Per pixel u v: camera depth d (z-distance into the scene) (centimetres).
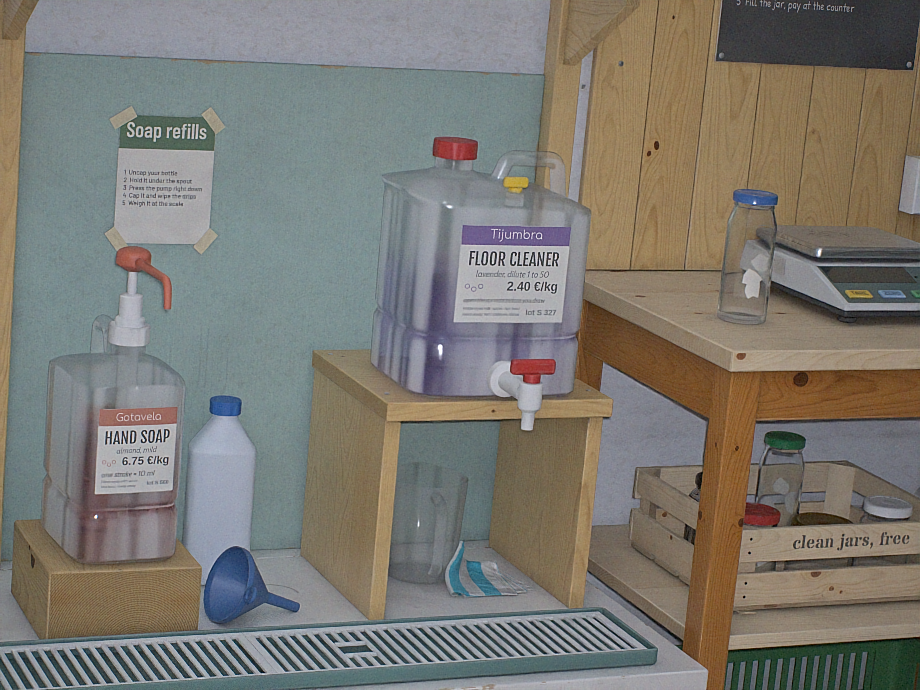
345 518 306.6
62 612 278.2
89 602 279.2
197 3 303.9
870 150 348.2
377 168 316.8
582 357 333.4
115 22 300.2
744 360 290.7
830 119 344.2
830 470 347.0
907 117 349.4
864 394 302.5
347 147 314.3
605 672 288.3
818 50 340.1
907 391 305.1
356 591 303.1
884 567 319.0
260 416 318.7
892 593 320.5
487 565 322.0
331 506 311.5
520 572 324.1
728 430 294.7
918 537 320.0
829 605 318.8
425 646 290.4
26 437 306.3
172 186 305.8
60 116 297.9
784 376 297.0
